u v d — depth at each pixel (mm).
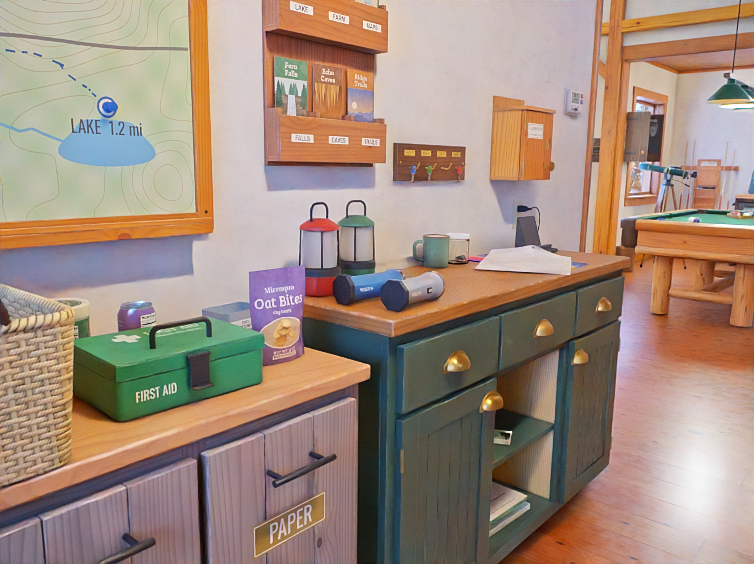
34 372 741
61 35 1128
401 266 1969
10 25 1066
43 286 1172
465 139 2144
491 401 1591
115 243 1265
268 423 1071
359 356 1364
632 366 3989
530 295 1710
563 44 2587
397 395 1345
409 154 1899
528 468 2132
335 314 1379
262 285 1189
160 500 907
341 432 1185
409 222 1971
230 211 1463
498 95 2265
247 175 1486
